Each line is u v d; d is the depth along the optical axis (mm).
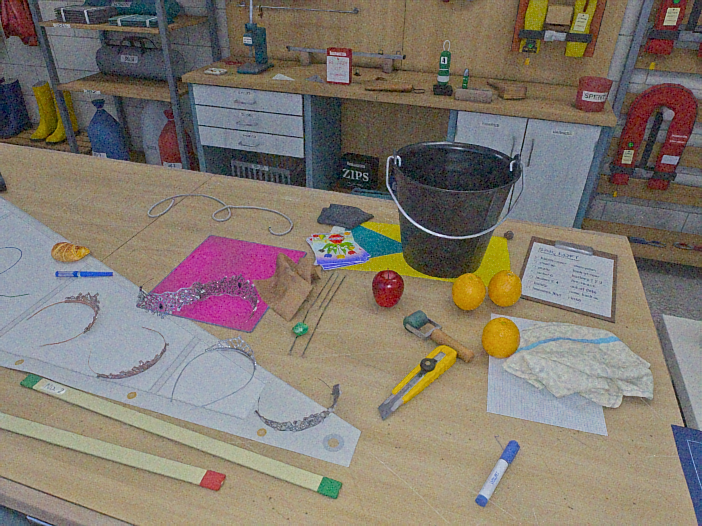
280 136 2769
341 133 3243
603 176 2892
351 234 1429
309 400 939
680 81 2557
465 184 1362
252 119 2764
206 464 823
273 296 1190
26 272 1266
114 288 1216
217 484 786
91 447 837
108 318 1123
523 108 2329
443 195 1113
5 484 784
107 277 1254
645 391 940
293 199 1634
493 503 774
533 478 811
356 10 2812
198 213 1543
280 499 774
